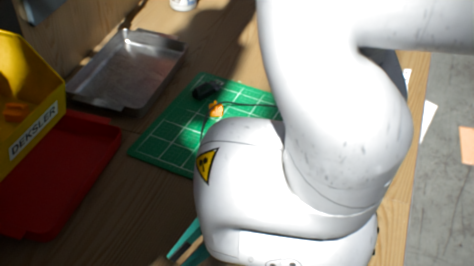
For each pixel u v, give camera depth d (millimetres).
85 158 1000
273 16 288
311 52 285
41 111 733
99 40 1296
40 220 894
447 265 1913
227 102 1101
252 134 425
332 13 285
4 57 770
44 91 789
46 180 959
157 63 1231
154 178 971
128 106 1066
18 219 895
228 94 1153
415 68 1242
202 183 424
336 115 300
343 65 296
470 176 2232
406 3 282
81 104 1111
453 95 2627
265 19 293
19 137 704
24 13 1023
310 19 282
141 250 857
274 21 288
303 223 418
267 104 1124
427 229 2025
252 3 1454
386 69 530
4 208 912
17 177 963
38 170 976
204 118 1071
